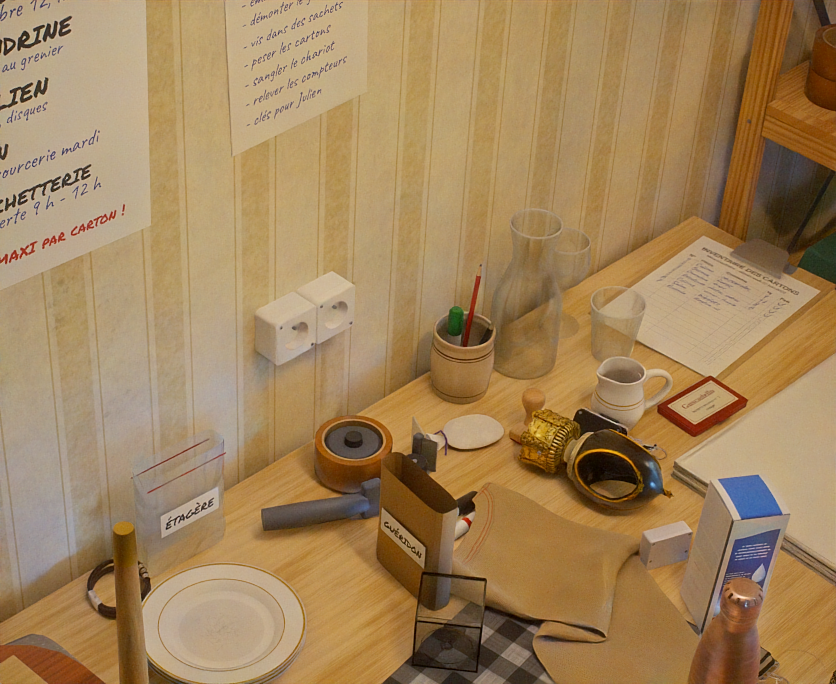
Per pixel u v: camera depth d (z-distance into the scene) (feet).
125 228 6.283
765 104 8.811
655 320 8.442
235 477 7.500
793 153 9.884
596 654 6.707
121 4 5.768
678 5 8.260
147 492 6.656
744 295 8.642
